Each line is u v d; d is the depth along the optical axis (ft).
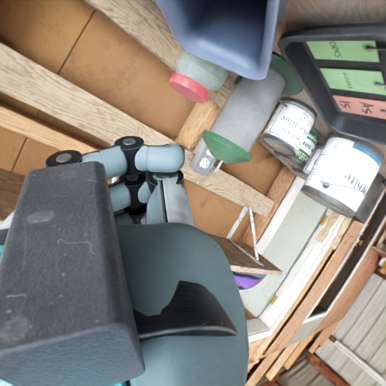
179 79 1.246
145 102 2.266
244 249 3.227
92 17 1.716
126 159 0.338
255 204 3.296
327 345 15.707
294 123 1.956
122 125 1.868
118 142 0.346
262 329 5.872
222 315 0.183
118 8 1.496
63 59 1.724
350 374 14.148
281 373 12.590
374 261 12.995
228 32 0.982
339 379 14.088
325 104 1.613
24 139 1.779
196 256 0.210
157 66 2.187
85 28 1.721
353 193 1.938
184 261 0.196
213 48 1.009
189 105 2.554
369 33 0.805
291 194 3.780
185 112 2.560
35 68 1.375
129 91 2.135
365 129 1.611
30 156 1.852
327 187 1.981
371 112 1.457
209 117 2.405
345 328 15.362
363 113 1.526
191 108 2.582
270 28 0.629
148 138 2.043
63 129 1.916
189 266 0.196
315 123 2.211
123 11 1.522
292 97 1.977
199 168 2.389
